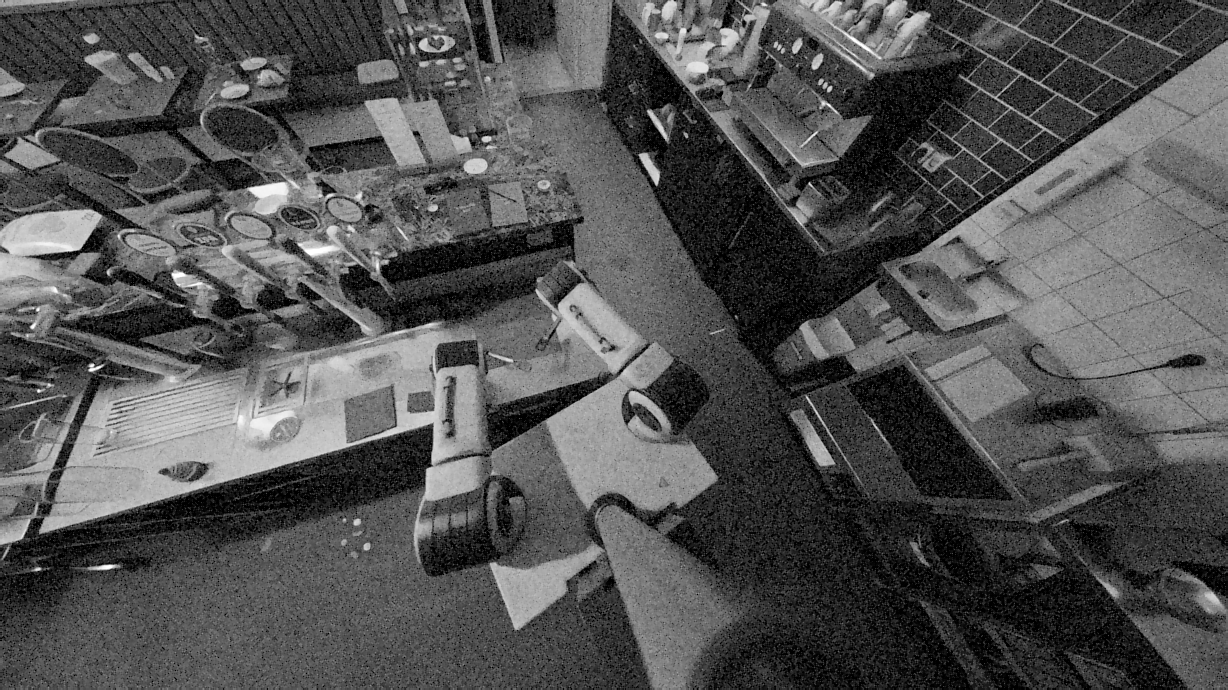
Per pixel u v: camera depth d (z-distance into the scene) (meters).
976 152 1.229
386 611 1.485
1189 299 0.904
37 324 0.673
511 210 1.027
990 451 1.005
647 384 0.430
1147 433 0.999
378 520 1.651
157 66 2.458
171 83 2.162
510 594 0.445
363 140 3.051
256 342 1.089
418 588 1.525
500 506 0.378
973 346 1.175
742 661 0.072
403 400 1.004
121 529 1.448
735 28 2.158
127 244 0.659
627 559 0.186
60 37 2.229
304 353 1.073
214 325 1.063
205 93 2.112
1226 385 0.886
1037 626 1.078
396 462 1.397
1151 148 0.853
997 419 1.052
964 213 1.304
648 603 0.122
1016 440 1.021
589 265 2.438
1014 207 1.116
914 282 1.458
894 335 1.689
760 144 1.670
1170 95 0.857
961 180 1.291
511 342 1.099
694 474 0.519
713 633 0.080
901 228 1.404
